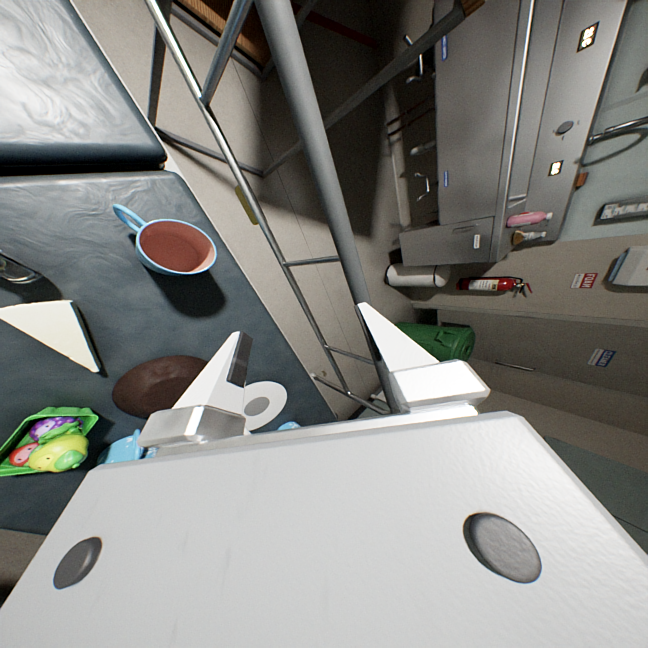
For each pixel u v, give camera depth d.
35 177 0.280
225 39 0.226
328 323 1.753
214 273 0.444
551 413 2.276
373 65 1.421
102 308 0.348
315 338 1.698
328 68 1.228
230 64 0.938
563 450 1.725
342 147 1.421
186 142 0.888
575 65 0.987
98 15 0.691
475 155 1.048
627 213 1.164
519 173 1.307
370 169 1.635
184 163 0.920
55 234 0.299
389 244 2.033
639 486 1.439
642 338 1.495
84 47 0.277
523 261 1.652
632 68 0.949
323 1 1.122
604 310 1.534
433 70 1.033
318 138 0.230
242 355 0.091
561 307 1.687
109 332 0.361
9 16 0.241
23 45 0.250
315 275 1.540
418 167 1.694
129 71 0.761
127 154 0.328
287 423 0.688
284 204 1.257
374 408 0.670
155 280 0.383
